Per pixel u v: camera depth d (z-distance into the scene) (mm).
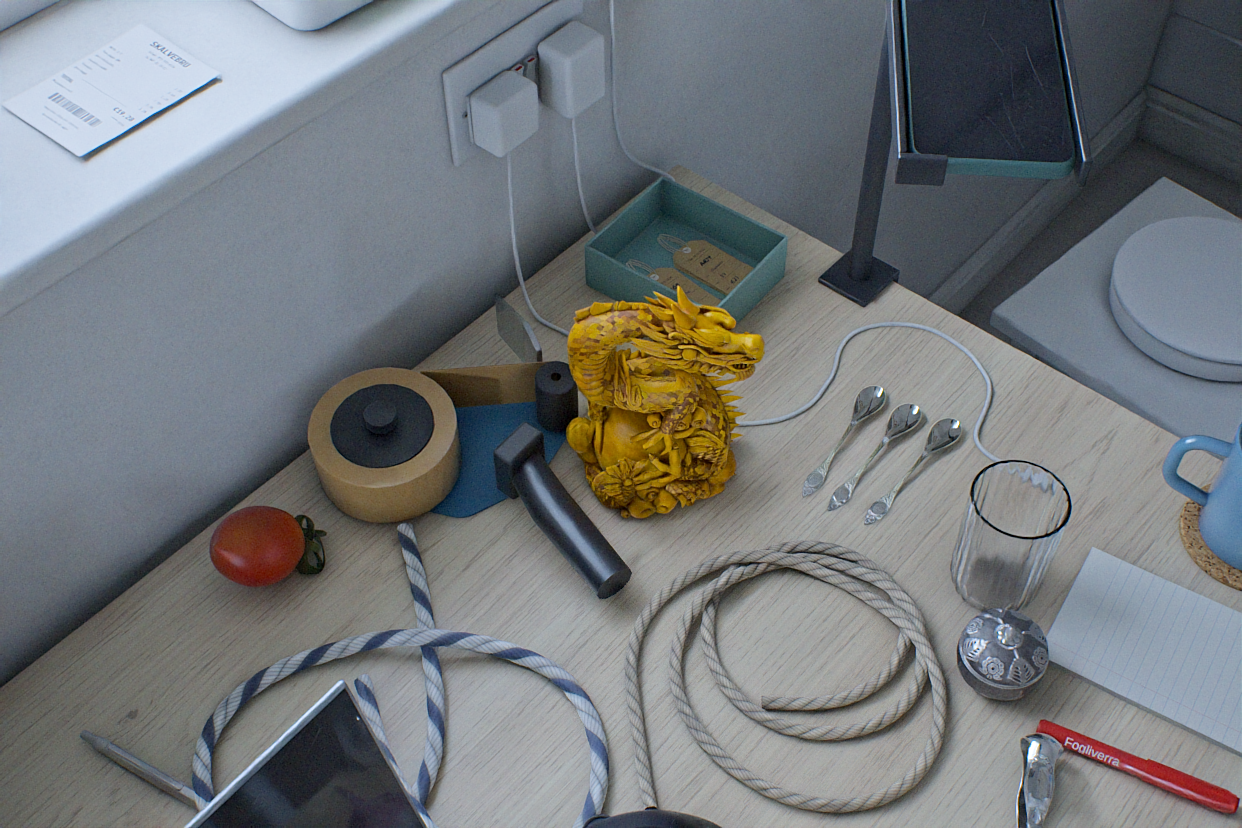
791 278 1243
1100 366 1416
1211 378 1394
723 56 1343
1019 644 957
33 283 819
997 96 660
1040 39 686
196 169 871
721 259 1249
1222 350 1374
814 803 926
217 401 1045
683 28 1267
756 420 1141
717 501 1091
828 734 958
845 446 1124
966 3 704
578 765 953
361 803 772
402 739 967
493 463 1109
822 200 1676
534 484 1049
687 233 1274
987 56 678
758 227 1223
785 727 961
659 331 960
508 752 960
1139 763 937
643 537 1070
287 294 1044
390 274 1125
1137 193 2420
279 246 1012
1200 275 1438
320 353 1108
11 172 862
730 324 960
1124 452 1118
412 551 1050
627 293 1209
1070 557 1056
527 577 1049
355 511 1068
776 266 1218
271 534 1002
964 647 968
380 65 946
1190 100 2419
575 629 1020
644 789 930
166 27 954
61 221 834
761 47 1389
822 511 1084
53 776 952
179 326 977
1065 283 1490
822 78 1520
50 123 887
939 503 1088
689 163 1395
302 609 1033
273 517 1011
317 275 1059
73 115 891
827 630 1018
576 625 1022
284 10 935
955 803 934
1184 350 1378
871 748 960
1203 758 953
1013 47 682
